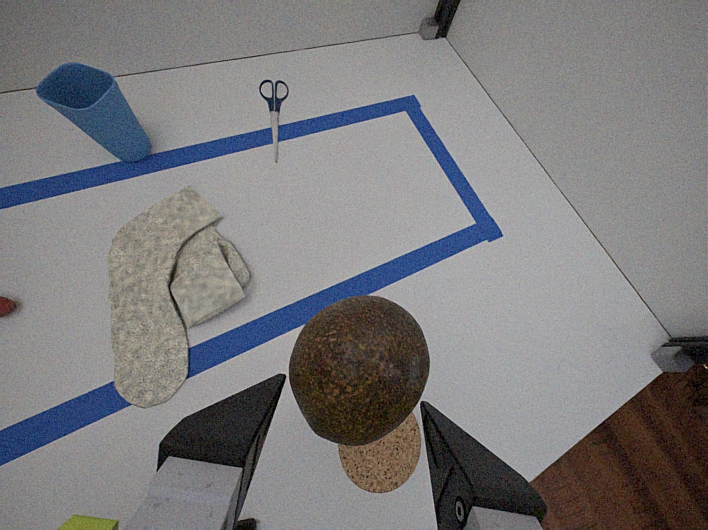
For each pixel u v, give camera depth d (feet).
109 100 1.007
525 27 1.492
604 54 1.246
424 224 1.406
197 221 1.164
